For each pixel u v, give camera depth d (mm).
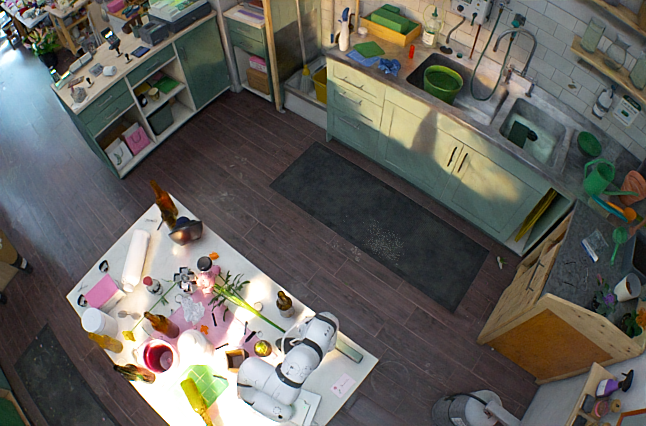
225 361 1375
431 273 2462
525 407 1959
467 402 1511
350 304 2378
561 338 1513
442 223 2648
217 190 2825
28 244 2605
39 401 1943
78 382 2060
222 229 2660
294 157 2963
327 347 1016
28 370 2057
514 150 1849
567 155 1846
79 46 3861
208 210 2740
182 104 3176
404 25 2193
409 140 2390
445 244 2565
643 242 1456
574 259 1522
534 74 1995
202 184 2856
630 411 901
